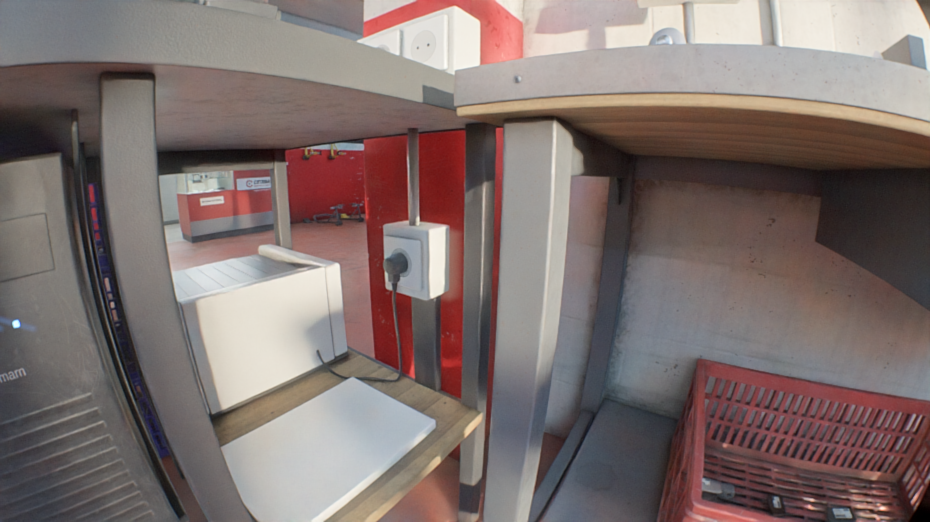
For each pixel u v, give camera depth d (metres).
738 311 0.631
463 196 0.712
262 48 0.191
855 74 0.114
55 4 0.088
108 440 0.201
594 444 0.683
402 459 0.474
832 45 0.404
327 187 5.584
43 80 0.118
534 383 0.325
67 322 0.178
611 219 0.716
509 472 0.366
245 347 0.559
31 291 0.154
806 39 0.436
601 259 0.805
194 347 0.483
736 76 0.160
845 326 0.482
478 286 0.539
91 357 0.194
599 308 0.768
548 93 0.234
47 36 0.091
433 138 0.729
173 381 0.199
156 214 0.182
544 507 0.559
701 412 0.455
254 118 0.378
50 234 0.164
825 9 0.389
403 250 0.571
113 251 0.163
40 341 0.160
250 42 0.184
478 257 0.529
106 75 0.140
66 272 0.176
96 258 0.379
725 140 0.307
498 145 0.772
